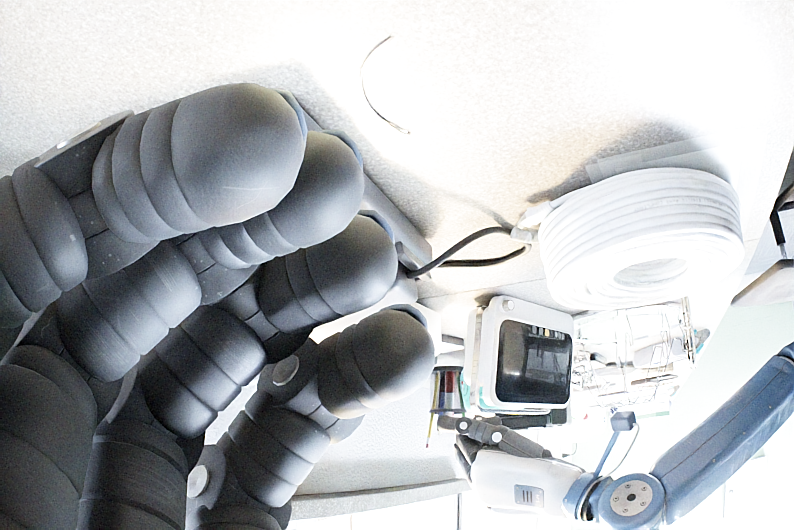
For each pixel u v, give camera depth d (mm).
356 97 244
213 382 92
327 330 379
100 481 66
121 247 54
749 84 197
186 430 90
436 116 259
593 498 458
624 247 280
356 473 876
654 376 1315
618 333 720
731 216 266
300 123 59
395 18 192
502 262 446
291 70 223
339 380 103
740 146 252
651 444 2589
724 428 432
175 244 75
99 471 68
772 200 312
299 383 104
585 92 231
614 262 298
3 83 189
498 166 305
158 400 86
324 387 104
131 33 183
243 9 181
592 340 752
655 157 280
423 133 275
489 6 183
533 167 304
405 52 213
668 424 2573
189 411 89
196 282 79
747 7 148
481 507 3016
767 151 251
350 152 77
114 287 68
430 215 372
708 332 732
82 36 176
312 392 104
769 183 289
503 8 183
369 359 101
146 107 239
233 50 206
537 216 341
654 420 2633
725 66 190
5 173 282
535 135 271
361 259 92
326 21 193
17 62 178
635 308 576
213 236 75
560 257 320
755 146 249
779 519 1886
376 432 963
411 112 256
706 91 212
